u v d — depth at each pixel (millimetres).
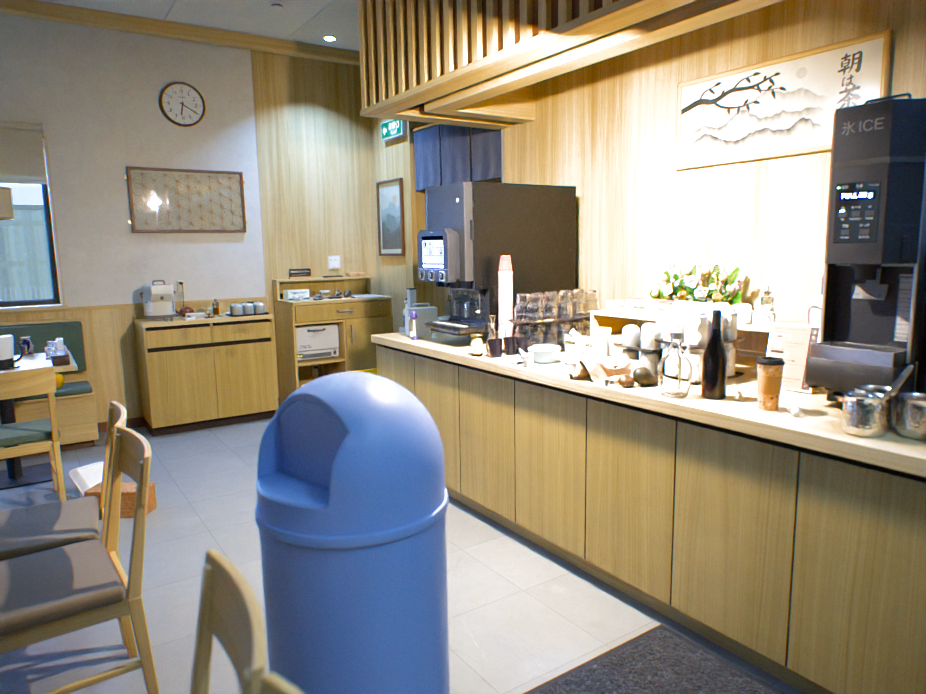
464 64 3023
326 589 1443
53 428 3453
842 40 2618
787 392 2315
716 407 2122
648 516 2377
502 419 3063
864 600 1768
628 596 2589
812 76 2714
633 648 2247
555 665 2171
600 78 3689
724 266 3060
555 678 2103
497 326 3530
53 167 4735
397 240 5817
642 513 2399
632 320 3536
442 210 3497
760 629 2041
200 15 4621
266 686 876
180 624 2449
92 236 4920
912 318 1914
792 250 2873
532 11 2641
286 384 5651
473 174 4862
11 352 3776
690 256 3313
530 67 3055
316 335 5580
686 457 2211
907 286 1960
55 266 4897
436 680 1605
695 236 3277
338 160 5910
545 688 2054
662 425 2282
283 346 5617
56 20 4406
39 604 1764
